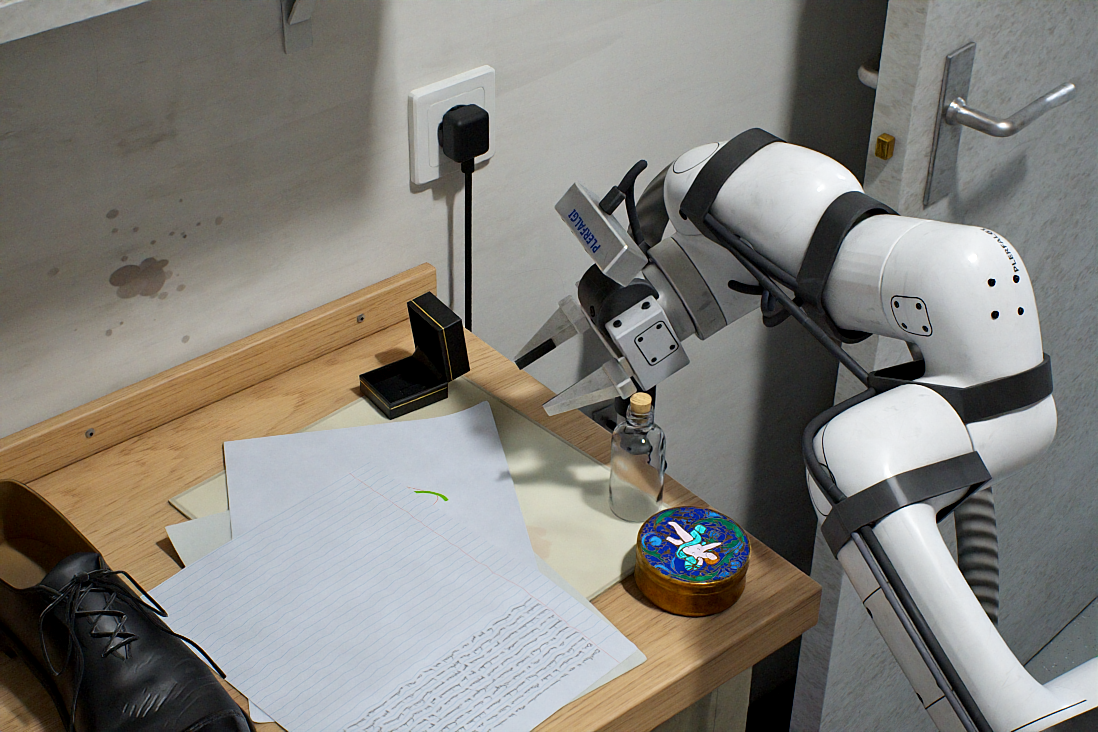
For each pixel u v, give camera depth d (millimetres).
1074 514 2339
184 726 1094
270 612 1231
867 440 1062
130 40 1245
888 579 1030
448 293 1575
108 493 1337
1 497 1218
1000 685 1006
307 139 1389
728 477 2017
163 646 1130
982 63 1611
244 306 1427
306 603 1238
